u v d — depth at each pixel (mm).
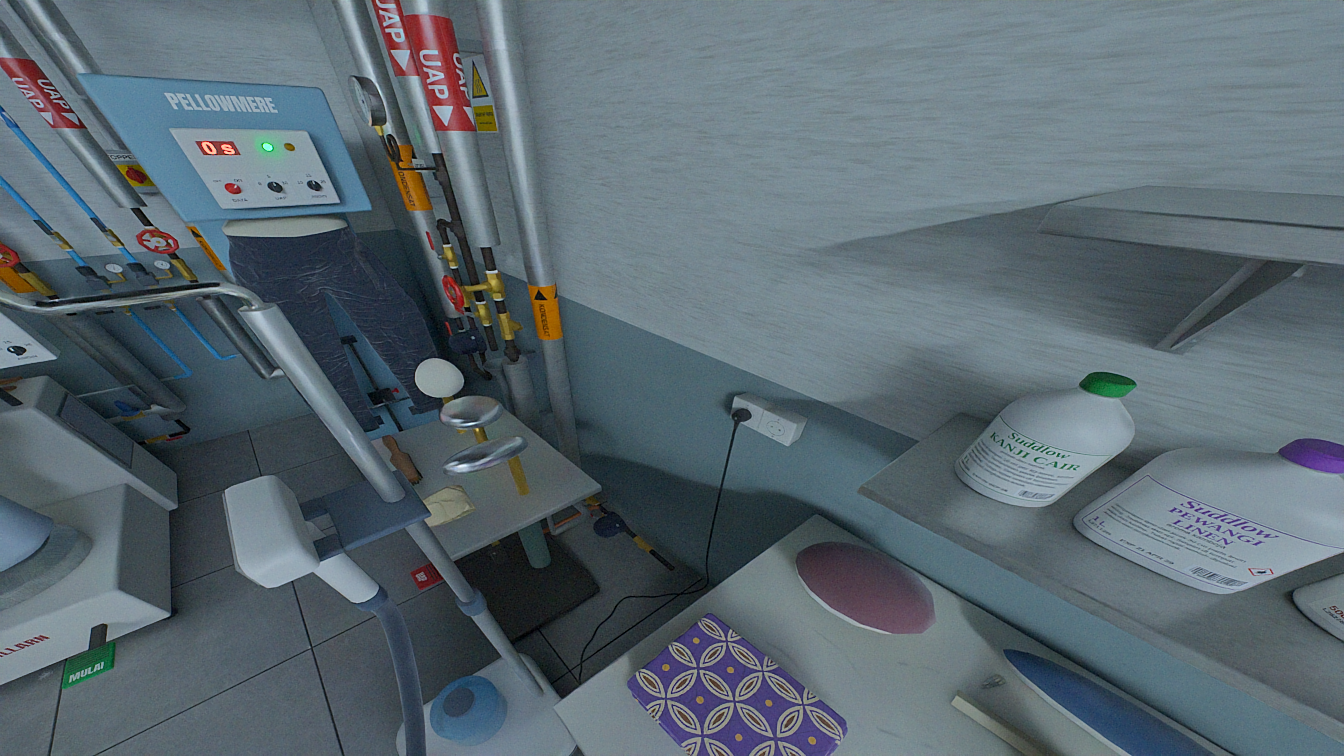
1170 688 627
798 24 555
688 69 692
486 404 1036
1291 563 337
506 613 1505
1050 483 439
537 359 1780
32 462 1529
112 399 2049
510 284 1604
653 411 1307
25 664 1295
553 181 1099
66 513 1584
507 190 1285
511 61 809
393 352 1766
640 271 1027
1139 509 390
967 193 517
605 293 1180
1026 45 427
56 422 1508
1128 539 405
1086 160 436
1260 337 412
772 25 577
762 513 1157
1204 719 615
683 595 1610
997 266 530
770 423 903
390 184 2031
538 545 1541
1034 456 428
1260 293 274
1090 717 602
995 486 471
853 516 918
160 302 1944
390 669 1376
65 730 1226
